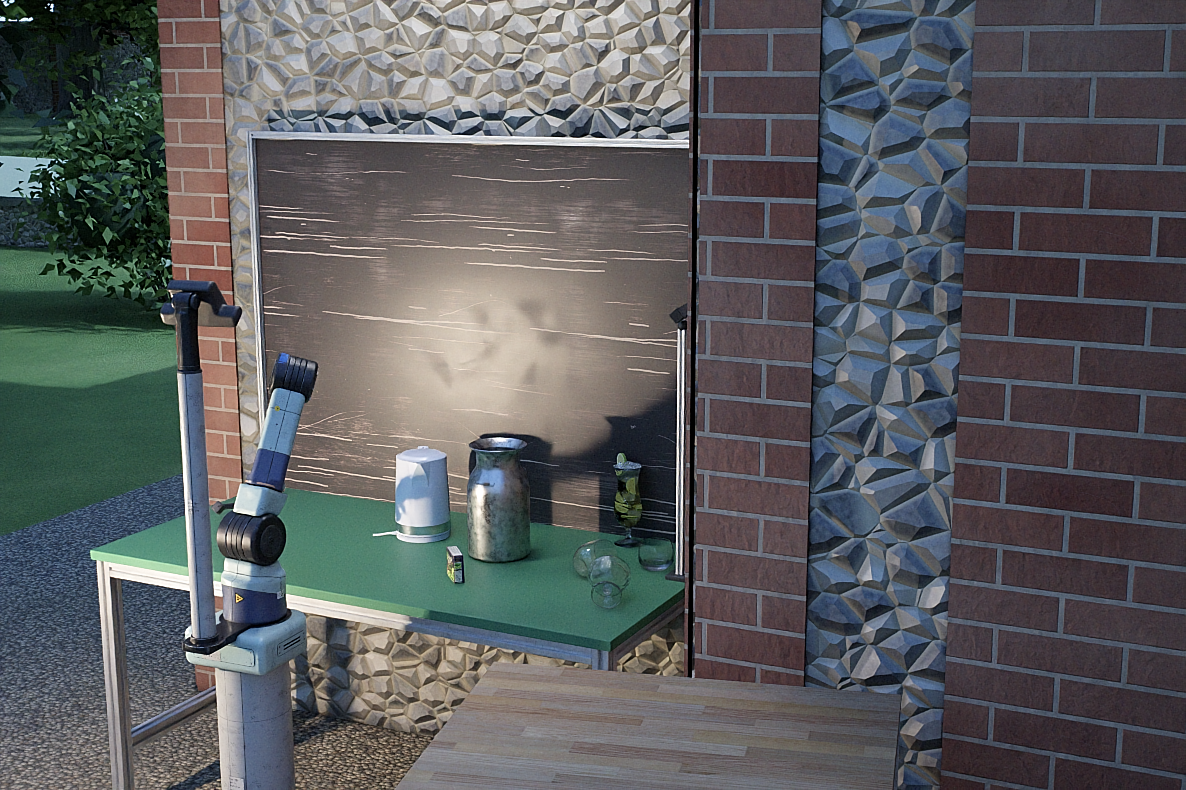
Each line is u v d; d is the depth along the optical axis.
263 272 4.777
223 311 3.393
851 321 2.886
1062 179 2.674
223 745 3.672
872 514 2.938
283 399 3.663
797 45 2.826
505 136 4.319
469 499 4.151
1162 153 2.599
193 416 3.384
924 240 2.802
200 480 3.417
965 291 2.780
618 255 4.235
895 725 2.731
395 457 4.685
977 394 2.804
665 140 4.093
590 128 4.316
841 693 2.870
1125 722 2.801
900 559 2.931
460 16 4.421
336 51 4.614
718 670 3.127
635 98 4.243
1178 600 2.722
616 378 4.306
